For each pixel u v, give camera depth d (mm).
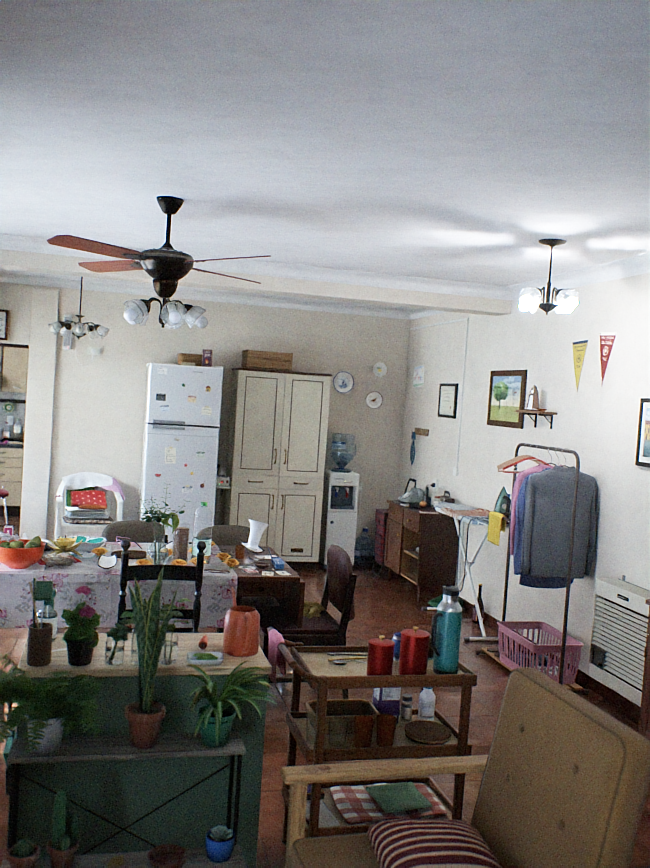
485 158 3210
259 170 3601
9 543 4266
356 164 3410
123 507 8330
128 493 8333
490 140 2990
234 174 3696
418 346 8645
